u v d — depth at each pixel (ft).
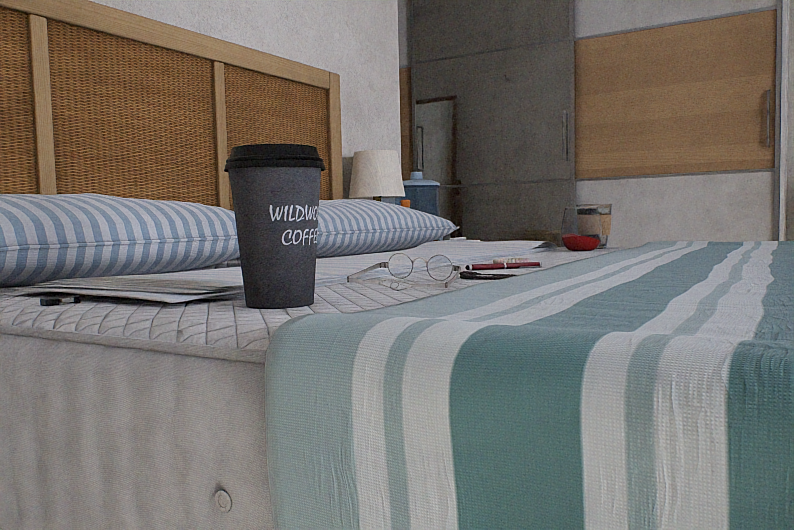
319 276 2.932
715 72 11.063
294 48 7.038
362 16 8.107
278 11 6.816
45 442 2.003
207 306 2.252
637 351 1.178
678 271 2.968
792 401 1.015
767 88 10.705
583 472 1.177
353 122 7.976
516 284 2.500
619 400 1.141
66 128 4.756
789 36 12.080
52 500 2.005
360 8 8.068
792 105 12.131
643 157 11.725
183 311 2.136
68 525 1.981
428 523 1.337
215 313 2.068
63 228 3.177
